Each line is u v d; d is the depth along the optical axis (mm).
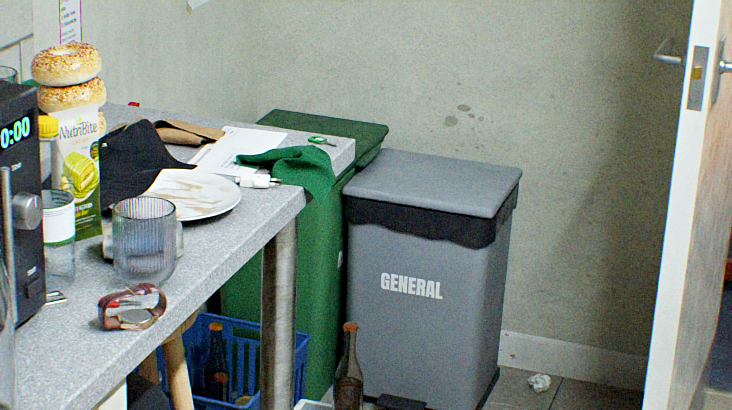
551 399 3483
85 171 1930
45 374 1620
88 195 1945
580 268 3494
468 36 3387
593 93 3337
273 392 2517
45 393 1581
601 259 3469
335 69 3523
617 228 3430
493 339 3423
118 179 2131
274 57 3564
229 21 3372
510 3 3327
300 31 3519
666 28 3232
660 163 3342
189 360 3335
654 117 3310
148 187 2128
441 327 3268
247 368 3418
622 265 3457
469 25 3377
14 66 2498
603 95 3331
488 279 3240
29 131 1648
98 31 2773
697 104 2408
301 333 3269
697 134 2425
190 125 2368
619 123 3341
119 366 1676
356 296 3311
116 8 2828
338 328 3449
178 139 2332
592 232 3453
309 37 3516
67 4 2640
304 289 3282
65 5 2634
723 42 2405
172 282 1860
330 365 3446
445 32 3401
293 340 2499
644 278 3450
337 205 3240
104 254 1892
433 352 3298
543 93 3375
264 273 2447
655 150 3335
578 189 3428
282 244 2414
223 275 1942
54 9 2602
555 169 3429
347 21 3471
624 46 3276
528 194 3473
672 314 2549
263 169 2258
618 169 3379
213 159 2284
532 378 3506
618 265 3460
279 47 3551
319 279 3268
